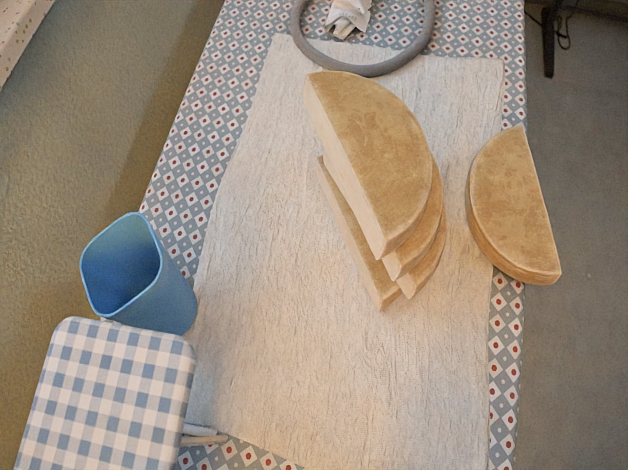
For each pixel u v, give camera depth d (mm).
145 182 753
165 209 456
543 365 1212
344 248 420
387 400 363
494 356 368
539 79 1606
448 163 445
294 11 534
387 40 519
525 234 377
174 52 775
